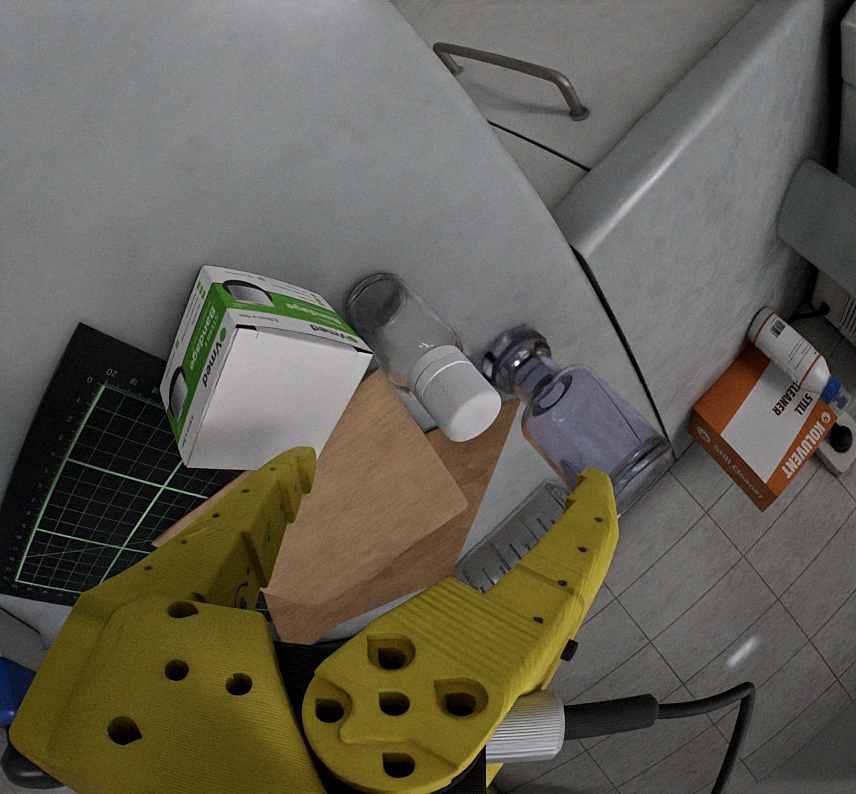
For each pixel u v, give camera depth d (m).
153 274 0.143
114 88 0.096
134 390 0.162
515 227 0.212
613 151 0.253
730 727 0.520
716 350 0.488
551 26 0.351
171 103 0.109
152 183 0.123
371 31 0.123
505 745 0.051
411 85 0.143
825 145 0.338
